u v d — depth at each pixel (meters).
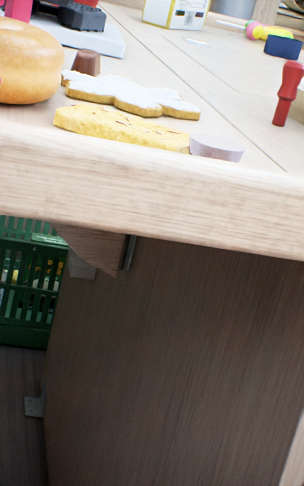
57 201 0.351
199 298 0.710
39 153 0.342
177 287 0.779
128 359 0.923
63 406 1.280
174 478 0.703
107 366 1.022
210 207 0.364
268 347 0.552
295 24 3.080
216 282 0.673
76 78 0.552
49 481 1.295
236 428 0.586
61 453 1.233
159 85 0.659
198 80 0.739
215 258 0.685
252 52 1.133
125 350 0.943
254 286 0.592
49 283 1.644
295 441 0.498
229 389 0.610
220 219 0.368
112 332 1.024
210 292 0.684
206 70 0.823
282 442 0.511
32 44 0.446
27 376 1.587
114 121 0.440
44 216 0.353
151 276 0.880
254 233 0.373
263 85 0.815
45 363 1.539
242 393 0.584
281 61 1.105
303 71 0.588
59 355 1.395
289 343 0.521
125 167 0.350
